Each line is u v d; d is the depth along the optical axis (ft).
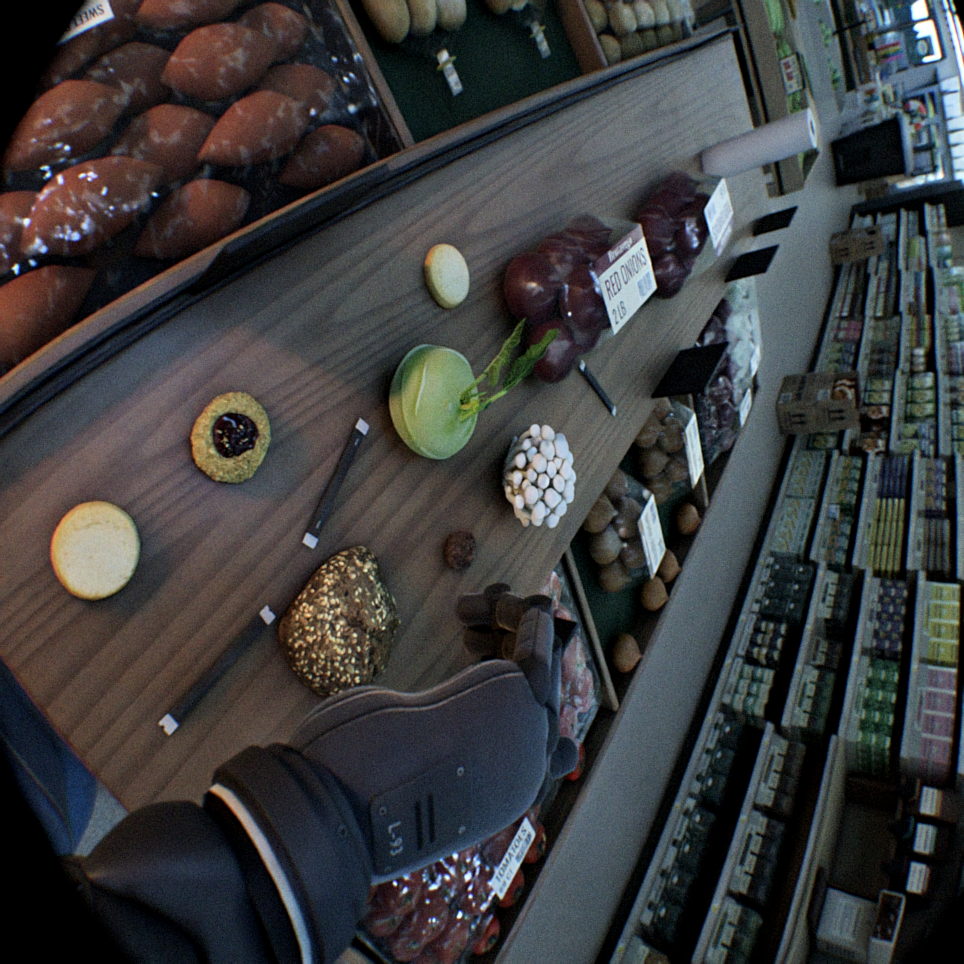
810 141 3.165
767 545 12.658
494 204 2.066
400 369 1.601
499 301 2.077
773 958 7.676
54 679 0.998
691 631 10.328
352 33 2.000
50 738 2.635
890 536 11.466
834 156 24.415
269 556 1.391
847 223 26.653
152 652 1.163
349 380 1.583
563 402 2.375
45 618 0.994
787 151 3.288
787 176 8.218
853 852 8.284
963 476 11.687
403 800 0.551
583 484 2.478
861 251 21.396
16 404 0.959
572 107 2.481
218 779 0.496
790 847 8.403
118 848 0.366
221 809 0.461
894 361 16.477
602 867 7.910
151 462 1.178
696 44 3.603
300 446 1.464
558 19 3.316
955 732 8.754
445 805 0.589
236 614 1.320
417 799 0.562
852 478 13.367
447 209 1.884
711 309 3.684
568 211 2.433
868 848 8.194
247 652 1.337
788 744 9.135
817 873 7.293
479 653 0.918
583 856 7.533
